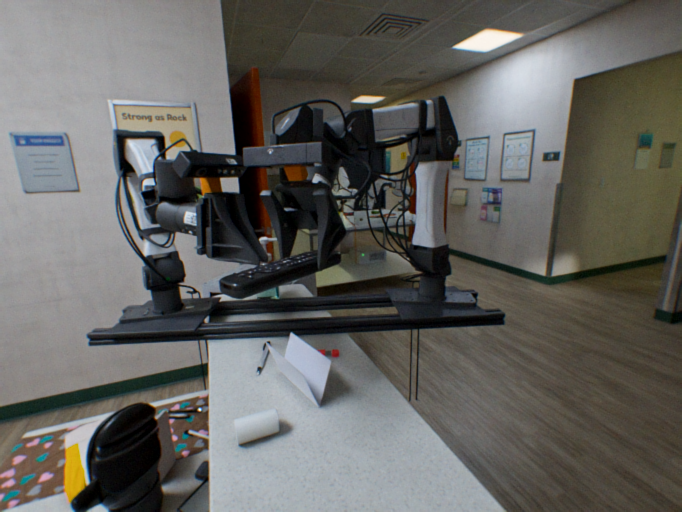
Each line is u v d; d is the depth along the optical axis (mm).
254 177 2540
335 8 2898
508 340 2760
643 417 1875
